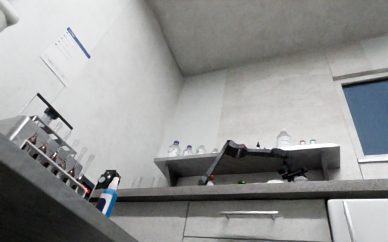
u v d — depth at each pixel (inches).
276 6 88.52
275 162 65.11
